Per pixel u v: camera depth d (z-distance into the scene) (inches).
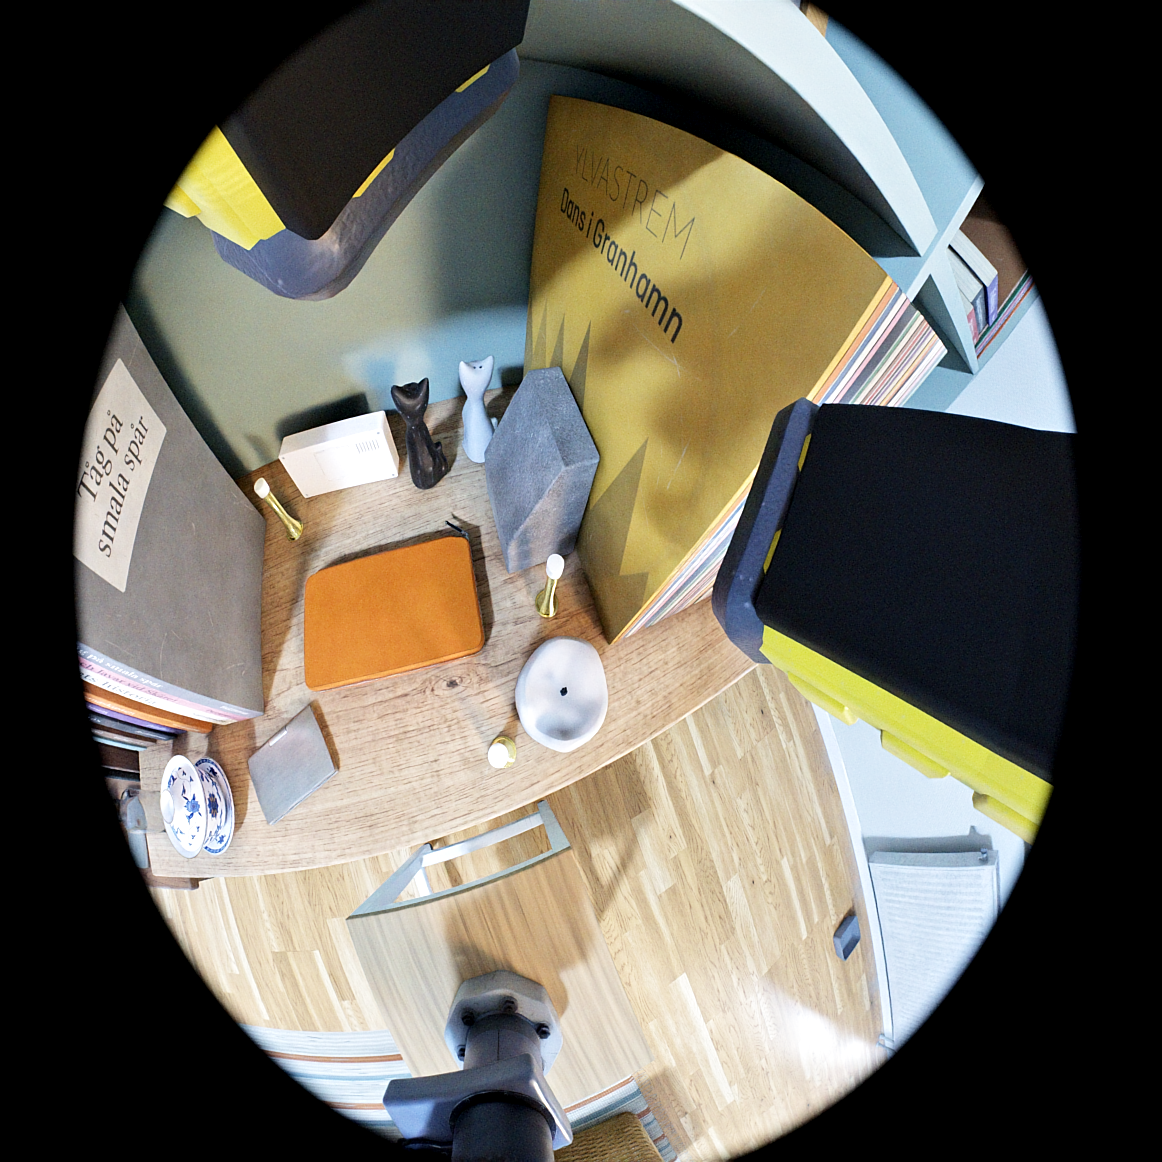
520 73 5.80
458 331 13.44
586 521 12.26
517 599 12.82
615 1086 17.66
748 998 23.86
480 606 12.40
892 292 2.20
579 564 13.92
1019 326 8.27
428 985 10.67
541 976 12.25
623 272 6.44
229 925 14.55
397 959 10.89
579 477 9.83
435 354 13.80
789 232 2.87
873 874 26.84
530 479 10.39
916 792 24.47
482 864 27.82
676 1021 22.47
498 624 12.29
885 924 22.91
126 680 3.00
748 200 3.18
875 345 3.00
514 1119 4.16
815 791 36.78
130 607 3.22
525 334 15.16
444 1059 8.59
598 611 13.15
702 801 34.46
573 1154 10.68
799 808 35.52
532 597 12.97
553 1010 10.95
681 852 31.70
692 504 6.43
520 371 16.90
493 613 12.41
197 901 13.45
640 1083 18.09
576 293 8.76
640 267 5.86
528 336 14.02
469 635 11.05
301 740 8.61
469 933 12.60
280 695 9.15
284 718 8.90
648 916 28.18
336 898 21.92
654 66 3.37
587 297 8.23
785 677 42.99
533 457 10.27
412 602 11.00
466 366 11.21
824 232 2.45
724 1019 22.54
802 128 2.64
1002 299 6.85
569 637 9.71
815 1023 20.98
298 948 17.52
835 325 2.82
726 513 5.91
